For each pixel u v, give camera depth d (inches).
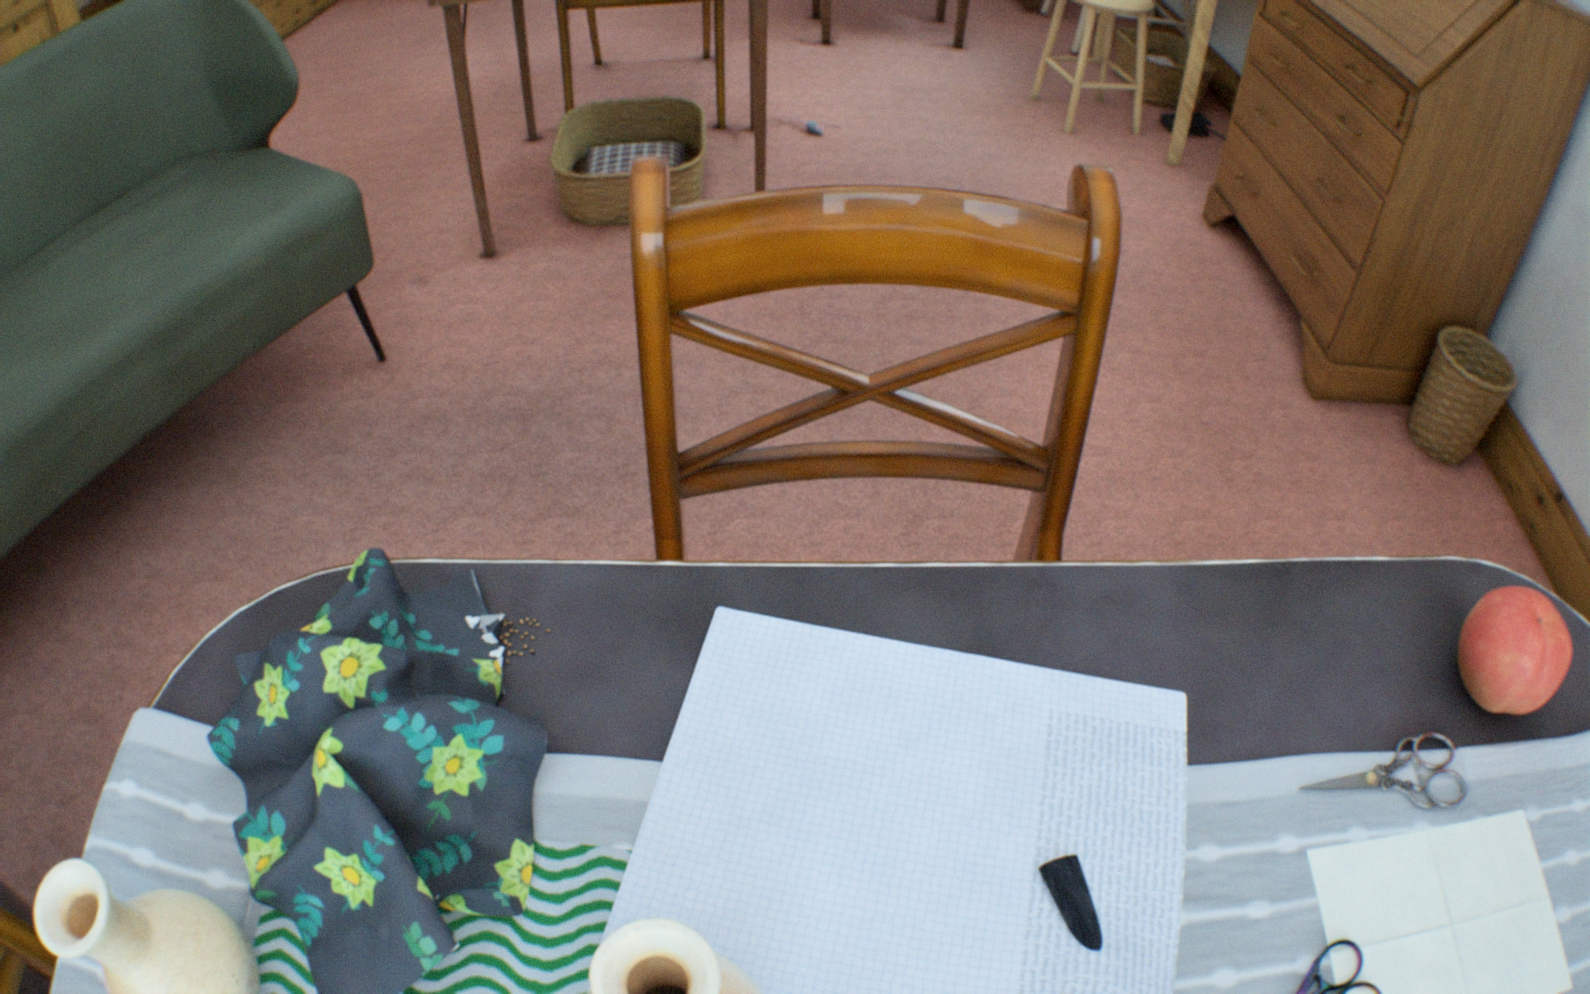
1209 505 66.77
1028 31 134.74
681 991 15.92
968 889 17.82
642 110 99.47
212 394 74.84
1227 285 86.89
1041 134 107.70
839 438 70.90
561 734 20.24
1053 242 30.99
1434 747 19.48
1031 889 17.77
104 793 18.33
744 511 65.98
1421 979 15.53
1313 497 67.47
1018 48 128.74
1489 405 64.74
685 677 21.29
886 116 109.21
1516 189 58.50
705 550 63.63
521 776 18.84
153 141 65.46
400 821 17.37
